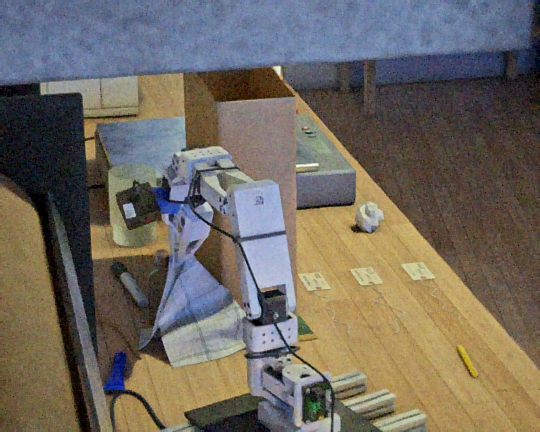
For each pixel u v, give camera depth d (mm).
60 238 984
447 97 6129
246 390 1674
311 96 6171
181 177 1637
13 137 1044
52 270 952
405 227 2161
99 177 2395
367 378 1699
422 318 1855
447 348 1772
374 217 2136
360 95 6176
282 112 1757
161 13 324
